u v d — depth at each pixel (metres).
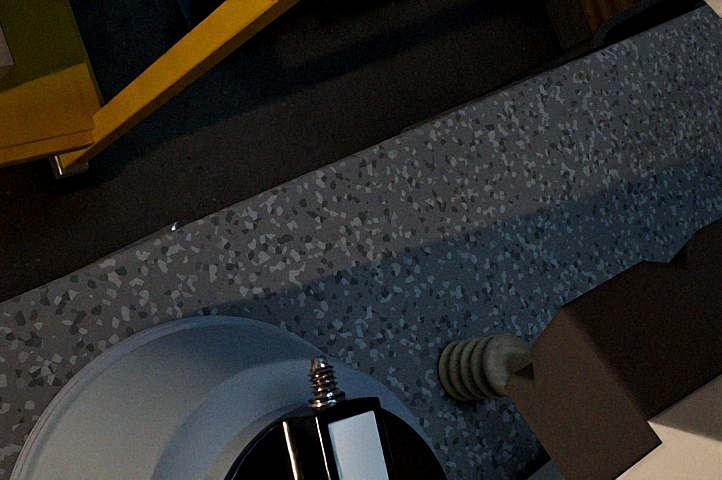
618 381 0.053
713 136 0.429
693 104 0.425
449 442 0.311
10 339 0.238
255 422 0.215
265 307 0.281
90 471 0.216
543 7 1.774
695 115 0.424
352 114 1.469
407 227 0.318
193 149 1.300
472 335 0.325
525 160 0.356
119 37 1.268
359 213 0.308
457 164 0.336
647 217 0.391
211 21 0.763
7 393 0.235
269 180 1.360
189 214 1.278
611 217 0.378
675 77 0.421
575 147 0.374
